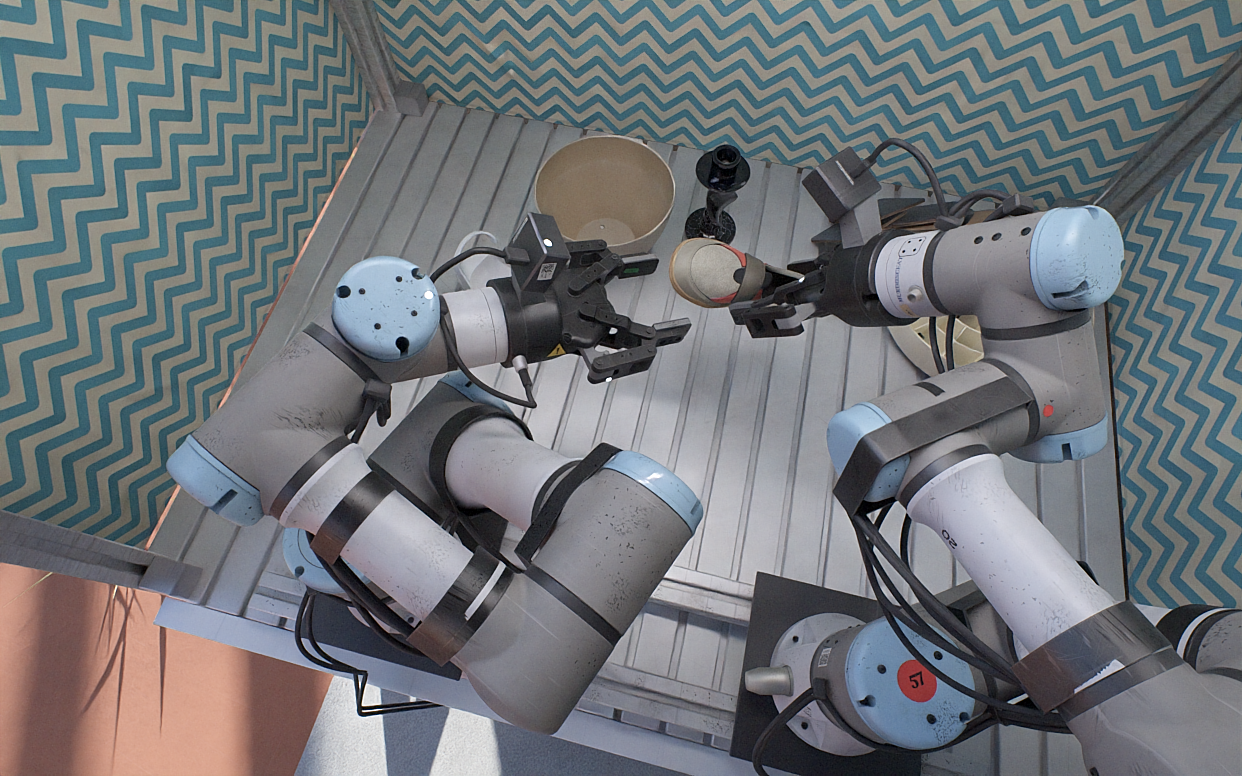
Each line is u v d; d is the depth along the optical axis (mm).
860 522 431
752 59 868
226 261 813
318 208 976
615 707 674
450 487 553
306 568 525
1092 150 867
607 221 968
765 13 807
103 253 645
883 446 401
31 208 569
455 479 547
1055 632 337
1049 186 934
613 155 910
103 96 611
